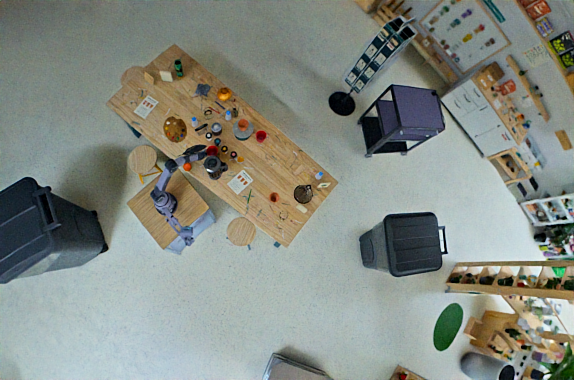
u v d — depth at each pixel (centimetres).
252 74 256.3
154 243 228.6
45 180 136.0
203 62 216.8
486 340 492.0
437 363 478.5
